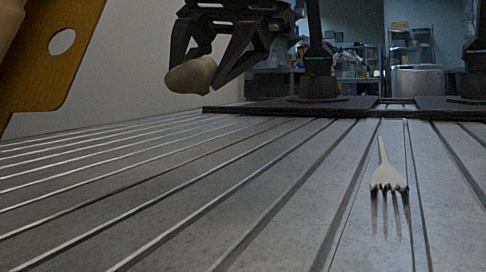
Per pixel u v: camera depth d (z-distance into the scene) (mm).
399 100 879
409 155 353
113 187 240
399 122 539
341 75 7406
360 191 221
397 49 5344
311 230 166
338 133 447
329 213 187
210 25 322
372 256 141
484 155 311
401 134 430
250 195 218
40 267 138
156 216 187
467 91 668
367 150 359
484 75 638
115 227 174
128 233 167
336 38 7560
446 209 189
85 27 196
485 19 649
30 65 187
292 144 380
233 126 531
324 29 7699
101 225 178
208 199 212
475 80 648
